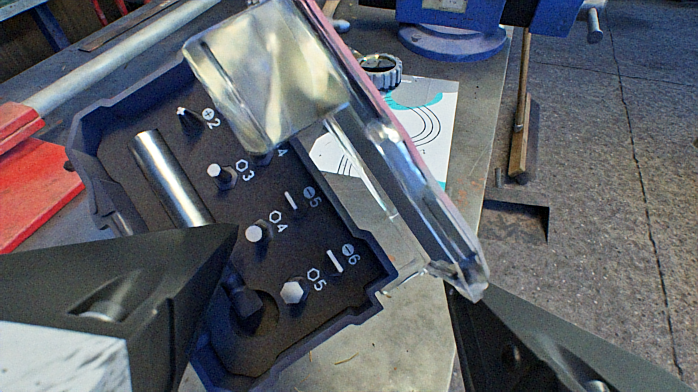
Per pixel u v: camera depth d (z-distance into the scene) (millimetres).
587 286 1287
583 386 62
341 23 647
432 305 317
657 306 1235
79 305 53
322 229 123
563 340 78
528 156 1614
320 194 124
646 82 2140
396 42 638
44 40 2173
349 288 120
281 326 119
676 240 1410
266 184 124
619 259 1358
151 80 119
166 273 68
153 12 729
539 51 2401
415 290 327
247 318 128
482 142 459
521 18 565
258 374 118
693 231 1436
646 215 1491
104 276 62
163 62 603
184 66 122
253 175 125
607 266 1339
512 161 1602
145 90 121
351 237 122
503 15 571
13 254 63
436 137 466
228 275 119
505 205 1532
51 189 399
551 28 552
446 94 529
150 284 66
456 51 581
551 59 2331
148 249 77
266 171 125
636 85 2121
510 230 1447
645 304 1241
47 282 56
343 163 436
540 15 545
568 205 1533
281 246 122
